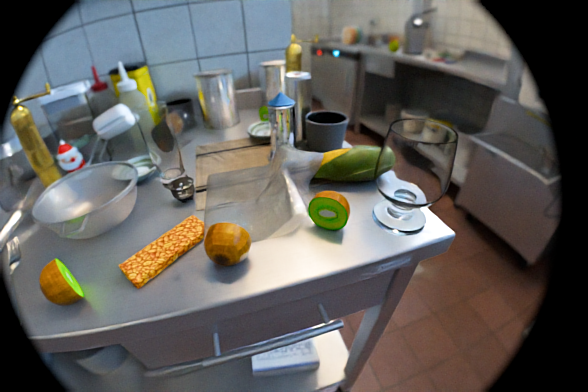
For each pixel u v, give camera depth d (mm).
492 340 933
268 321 362
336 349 822
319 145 511
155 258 298
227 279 286
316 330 336
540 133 925
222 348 377
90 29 577
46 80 608
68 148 459
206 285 281
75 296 248
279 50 753
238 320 338
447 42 2029
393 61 1904
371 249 308
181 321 263
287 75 502
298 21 3786
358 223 347
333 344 837
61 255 327
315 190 418
